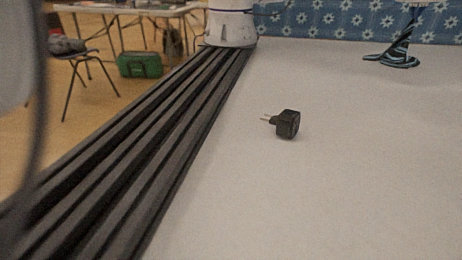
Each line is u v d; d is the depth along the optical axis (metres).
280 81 0.735
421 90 0.695
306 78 0.760
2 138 1.799
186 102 0.531
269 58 0.934
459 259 0.283
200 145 0.443
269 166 0.409
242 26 0.881
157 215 0.303
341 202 0.346
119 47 4.016
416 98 0.649
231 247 0.286
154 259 0.273
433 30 1.139
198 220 0.317
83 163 0.348
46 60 0.131
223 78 0.654
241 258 0.276
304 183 0.377
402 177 0.392
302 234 0.303
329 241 0.295
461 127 0.527
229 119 0.538
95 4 2.504
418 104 0.618
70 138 1.811
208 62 0.746
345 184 0.377
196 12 7.764
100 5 2.445
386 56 0.906
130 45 4.138
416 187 0.374
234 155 0.432
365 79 0.762
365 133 0.500
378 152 0.447
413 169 0.409
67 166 0.339
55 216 0.271
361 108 0.594
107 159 0.353
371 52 1.035
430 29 1.141
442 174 0.400
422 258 0.281
